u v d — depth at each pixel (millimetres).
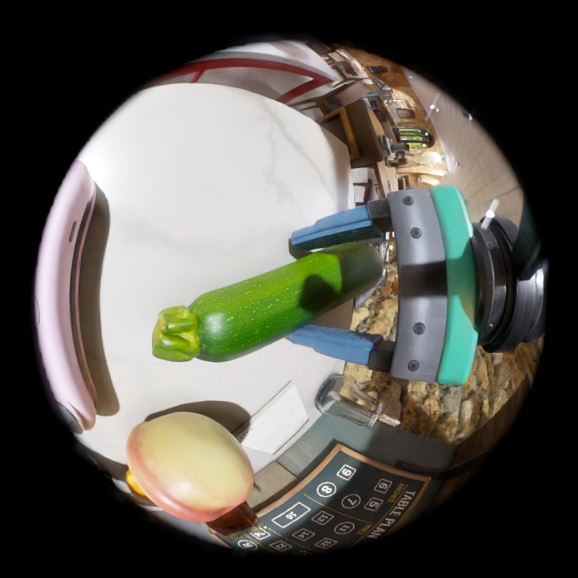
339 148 131
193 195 58
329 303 94
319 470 168
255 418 125
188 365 76
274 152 80
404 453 155
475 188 1054
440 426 192
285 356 142
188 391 77
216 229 73
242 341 59
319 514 73
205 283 77
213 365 89
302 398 196
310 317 87
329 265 94
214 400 93
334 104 625
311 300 83
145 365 55
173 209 53
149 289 55
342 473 155
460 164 1205
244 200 79
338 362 263
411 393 354
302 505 98
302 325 88
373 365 62
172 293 64
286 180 96
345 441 229
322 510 82
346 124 441
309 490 130
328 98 512
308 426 265
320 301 88
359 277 108
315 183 118
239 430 113
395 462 145
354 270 104
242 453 57
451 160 1756
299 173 102
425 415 253
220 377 94
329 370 240
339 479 144
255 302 65
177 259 62
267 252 102
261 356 120
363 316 808
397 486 84
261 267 101
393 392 366
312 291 83
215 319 53
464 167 1153
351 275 102
